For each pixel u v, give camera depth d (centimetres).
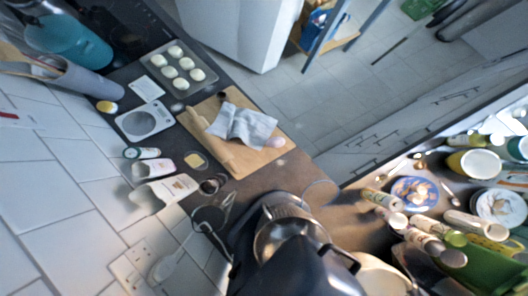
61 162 31.5
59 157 31.8
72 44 43.7
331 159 98.2
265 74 150.2
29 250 20.2
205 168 49.4
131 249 29.0
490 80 84.3
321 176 51.0
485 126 52.4
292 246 24.1
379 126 114.8
